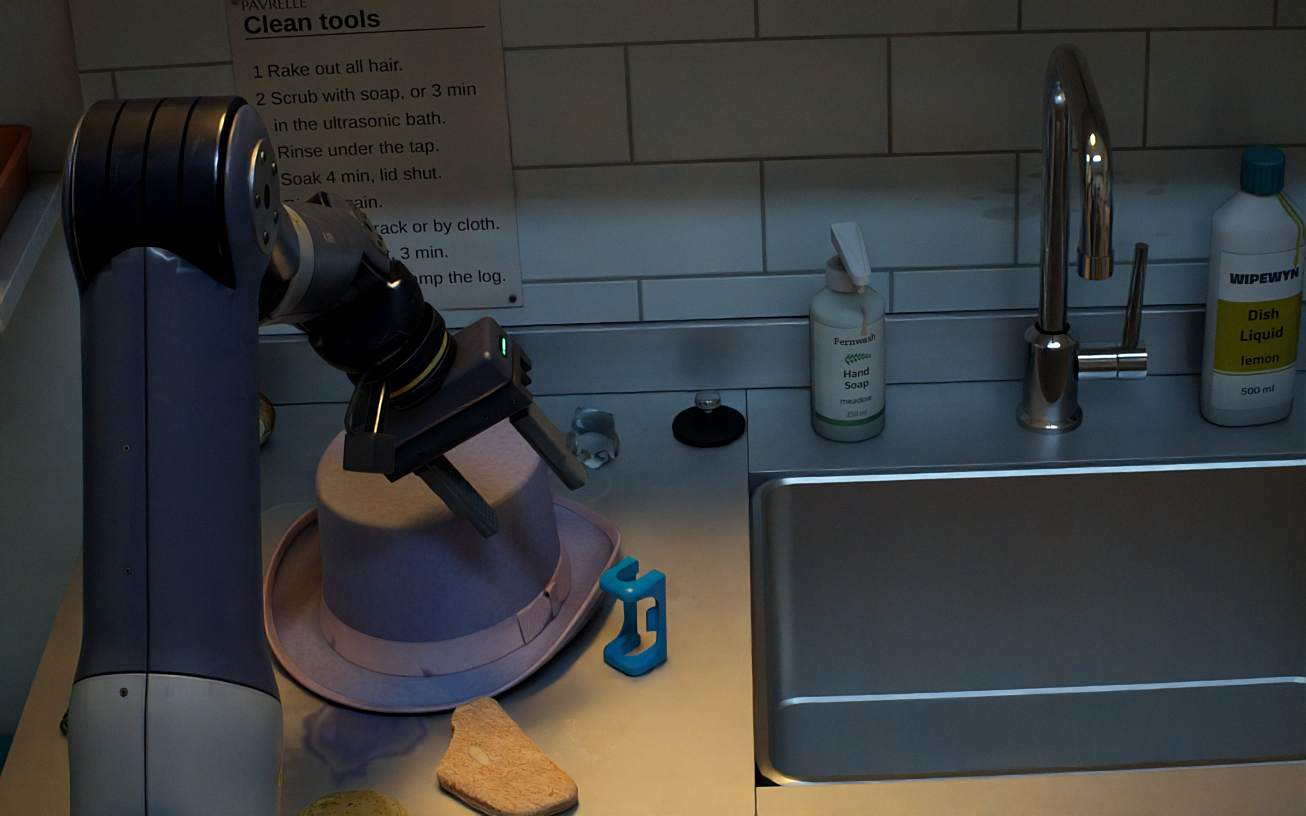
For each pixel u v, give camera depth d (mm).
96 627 1202
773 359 2061
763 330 2048
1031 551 1987
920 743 2008
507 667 1759
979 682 2052
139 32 1935
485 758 1655
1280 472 1946
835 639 2033
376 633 1753
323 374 2077
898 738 2015
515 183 1995
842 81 1945
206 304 1195
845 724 2034
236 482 1209
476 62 1941
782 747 2013
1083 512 1968
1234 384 1966
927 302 2041
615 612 1818
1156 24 1914
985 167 1979
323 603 1805
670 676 1749
